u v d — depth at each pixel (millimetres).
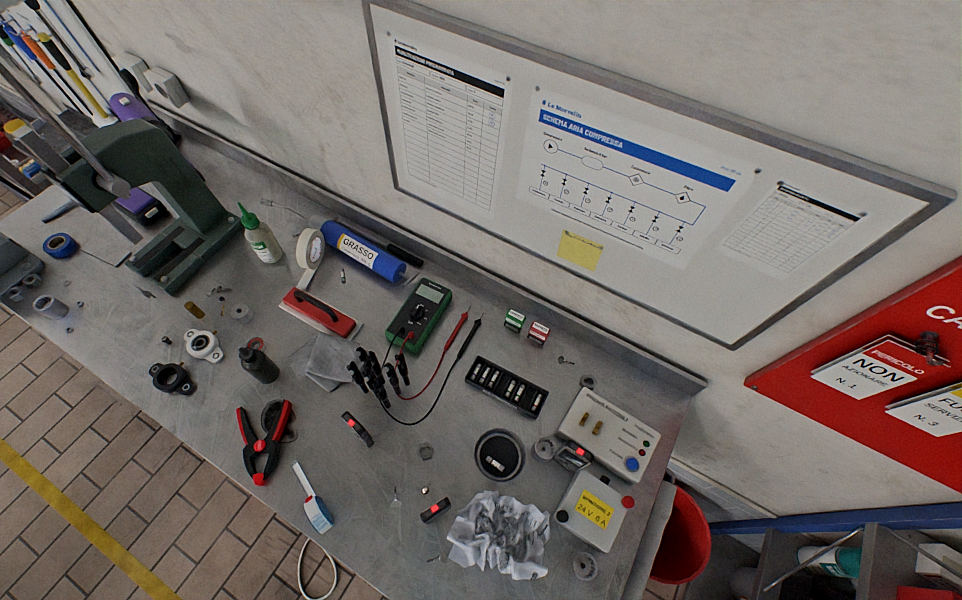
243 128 1104
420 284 988
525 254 877
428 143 756
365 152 900
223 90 1012
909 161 424
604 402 858
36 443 1713
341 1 637
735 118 468
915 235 471
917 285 498
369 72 718
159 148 872
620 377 928
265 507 1611
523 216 772
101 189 814
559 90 549
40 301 956
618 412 849
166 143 880
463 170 762
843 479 890
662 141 528
